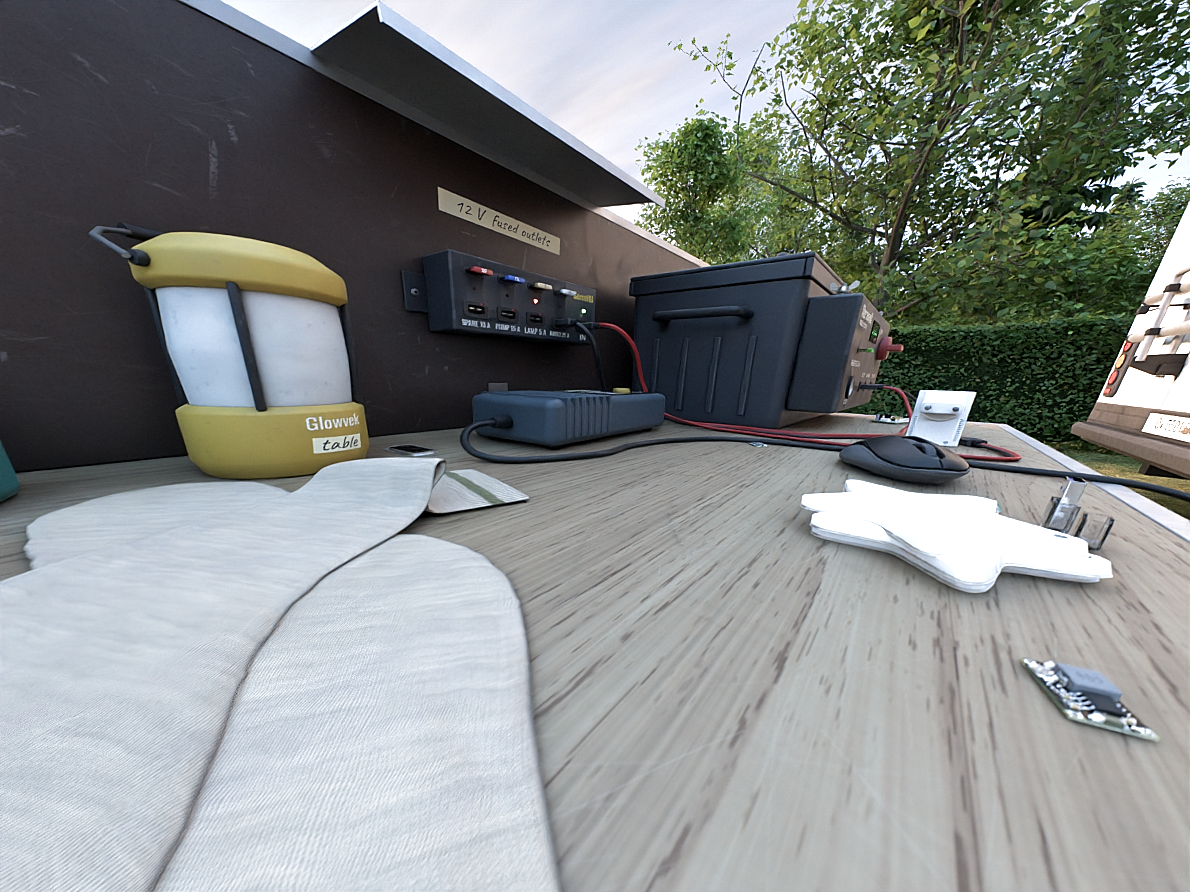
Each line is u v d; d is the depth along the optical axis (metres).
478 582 0.112
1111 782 0.062
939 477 0.225
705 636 0.095
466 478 0.218
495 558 0.131
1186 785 0.062
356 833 0.051
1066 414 3.685
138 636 0.083
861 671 0.085
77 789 0.053
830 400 0.429
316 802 0.054
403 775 0.059
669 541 0.148
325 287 0.211
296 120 0.265
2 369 0.203
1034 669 0.084
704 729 0.070
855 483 0.186
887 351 0.568
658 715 0.073
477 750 0.063
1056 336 3.568
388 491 0.166
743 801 0.058
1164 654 0.093
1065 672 0.081
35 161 0.196
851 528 0.146
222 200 0.248
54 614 0.091
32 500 0.174
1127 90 6.170
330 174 0.285
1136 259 4.991
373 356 0.336
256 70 0.245
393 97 0.302
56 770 0.056
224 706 0.068
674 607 0.106
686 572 0.125
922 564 0.131
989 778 0.063
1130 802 0.059
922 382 4.225
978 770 0.064
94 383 0.227
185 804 0.053
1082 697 0.077
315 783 0.057
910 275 8.792
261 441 0.205
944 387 4.128
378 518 0.151
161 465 0.238
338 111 0.280
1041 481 0.255
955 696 0.079
